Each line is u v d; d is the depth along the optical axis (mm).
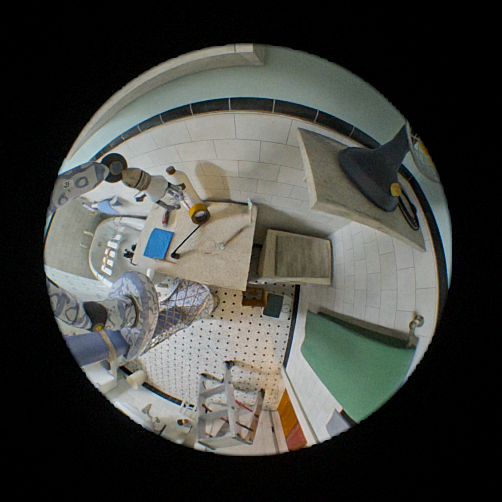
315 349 466
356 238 481
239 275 452
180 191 325
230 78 94
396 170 79
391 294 236
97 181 98
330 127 160
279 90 115
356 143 171
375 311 288
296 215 602
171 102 129
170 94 106
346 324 403
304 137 176
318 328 500
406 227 124
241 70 75
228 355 988
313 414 246
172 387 784
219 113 184
